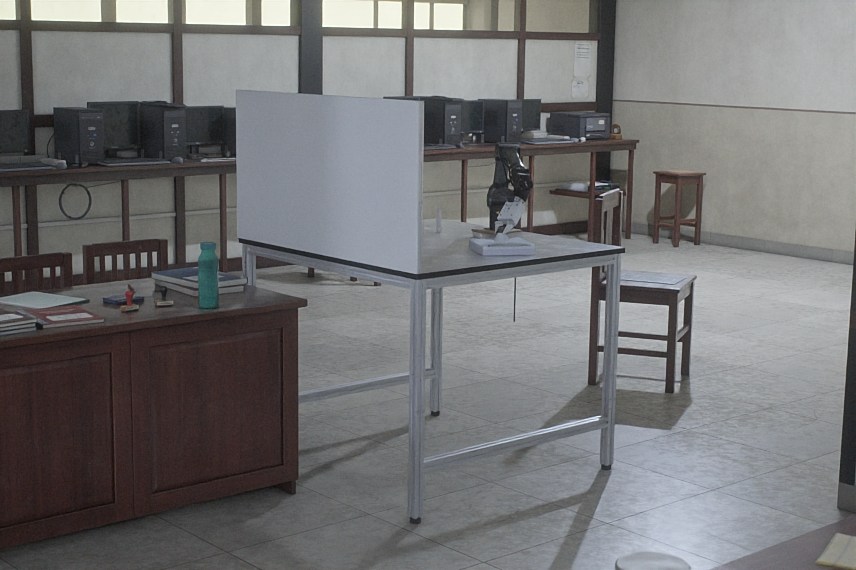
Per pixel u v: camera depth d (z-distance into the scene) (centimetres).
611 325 544.5
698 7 1178.4
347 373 710.7
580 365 736.0
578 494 524.8
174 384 476.7
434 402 630.5
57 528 455.2
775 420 633.1
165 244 597.4
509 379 703.0
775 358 759.4
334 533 479.4
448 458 495.7
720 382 703.2
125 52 939.1
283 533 478.7
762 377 715.2
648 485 536.8
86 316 461.9
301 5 1024.2
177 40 960.9
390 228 480.1
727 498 522.7
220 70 989.7
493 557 459.2
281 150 524.4
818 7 1091.2
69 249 932.2
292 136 518.1
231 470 497.4
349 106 490.4
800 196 1121.2
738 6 1147.7
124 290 517.8
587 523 493.2
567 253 524.0
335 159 499.7
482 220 1178.7
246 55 1002.2
